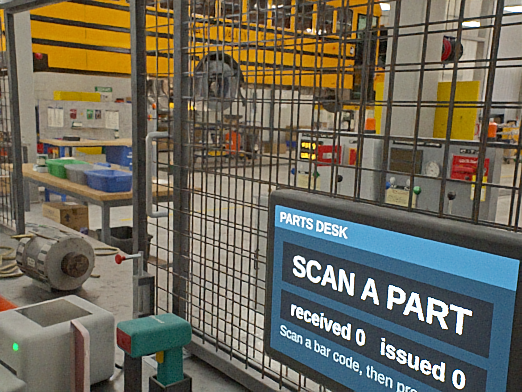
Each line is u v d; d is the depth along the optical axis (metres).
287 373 1.117
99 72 11.212
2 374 1.051
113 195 4.244
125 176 4.339
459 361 0.637
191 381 1.069
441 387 0.657
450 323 0.640
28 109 8.097
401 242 0.680
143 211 1.421
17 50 7.894
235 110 19.399
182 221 1.355
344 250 0.750
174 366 1.050
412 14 3.134
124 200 4.381
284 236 0.836
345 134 0.896
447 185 2.930
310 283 0.803
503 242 0.588
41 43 9.497
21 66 7.956
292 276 0.830
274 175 12.649
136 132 1.380
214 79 12.188
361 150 0.925
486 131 0.719
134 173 1.407
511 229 0.710
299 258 0.815
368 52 0.898
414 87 3.161
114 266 1.953
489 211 2.783
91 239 2.317
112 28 10.235
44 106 8.299
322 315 0.791
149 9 10.648
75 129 8.639
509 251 0.583
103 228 4.314
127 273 1.879
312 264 0.796
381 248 0.703
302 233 0.807
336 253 0.761
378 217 0.704
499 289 0.594
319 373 0.808
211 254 5.837
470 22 24.067
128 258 1.353
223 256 5.777
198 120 18.486
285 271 0.841
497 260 0.593
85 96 15.432
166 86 13.230
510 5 20.373
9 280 1.775
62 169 4.936
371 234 0.713
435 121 3.339
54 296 1.644
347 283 0.750
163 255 5.739
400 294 0.687
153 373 1.199
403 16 3.177
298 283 0.822
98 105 8.813
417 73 3.146
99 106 8.826
